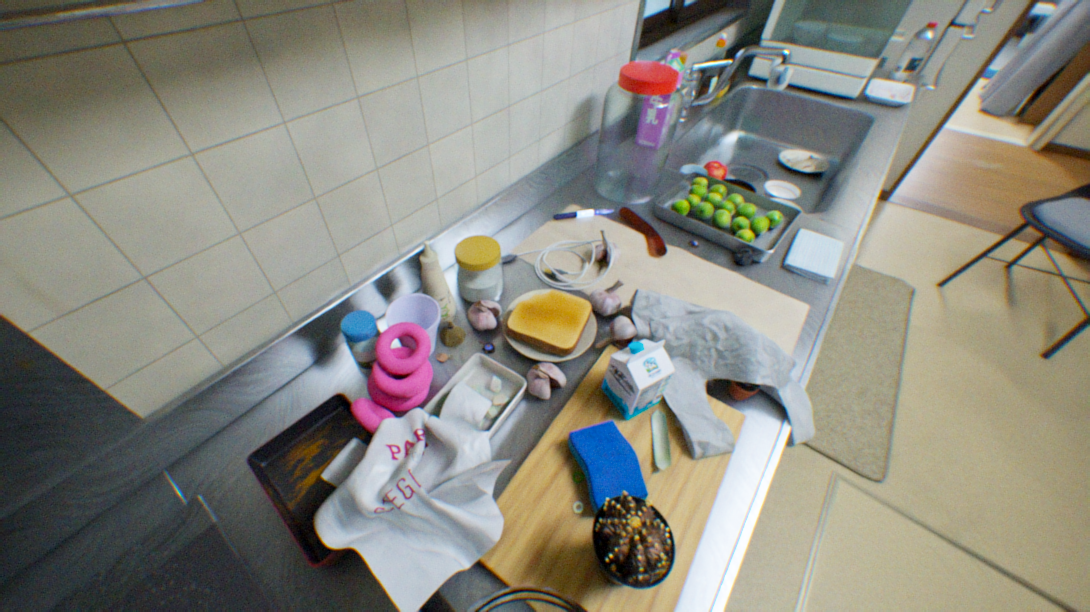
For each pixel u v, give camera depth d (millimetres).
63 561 478
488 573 473
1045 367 1716
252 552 485
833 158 1514
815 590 1176
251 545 490
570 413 590
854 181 1080
